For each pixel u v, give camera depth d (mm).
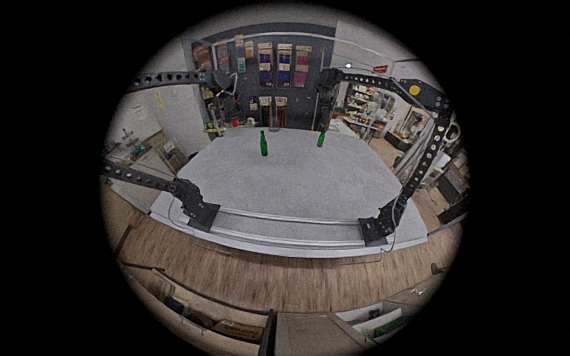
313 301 701
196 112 1206
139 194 901
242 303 662
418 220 419
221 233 384
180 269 752
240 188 558
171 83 136
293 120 1454
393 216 247
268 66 844
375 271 827
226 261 916
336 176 655
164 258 773
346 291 736
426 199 1532
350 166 743
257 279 832
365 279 789
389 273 776
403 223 419
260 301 693
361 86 2471
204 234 379
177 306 354
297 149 865
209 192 528
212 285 728
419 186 1619
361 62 1598
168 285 482
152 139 1202
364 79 234
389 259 888
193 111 1188
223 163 708
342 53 1460
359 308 542
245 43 662
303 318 502
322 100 485
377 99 2723
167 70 631
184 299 469
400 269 772
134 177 135
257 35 471
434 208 1343
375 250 349
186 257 857
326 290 765
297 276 868
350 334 251
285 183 595
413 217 437
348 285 775
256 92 1168
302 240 373
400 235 376
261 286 790
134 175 134
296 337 293
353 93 2793
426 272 625
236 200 505
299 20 481
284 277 860
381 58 1033
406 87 129
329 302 682
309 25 500
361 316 484
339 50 1353
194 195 314
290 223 439
